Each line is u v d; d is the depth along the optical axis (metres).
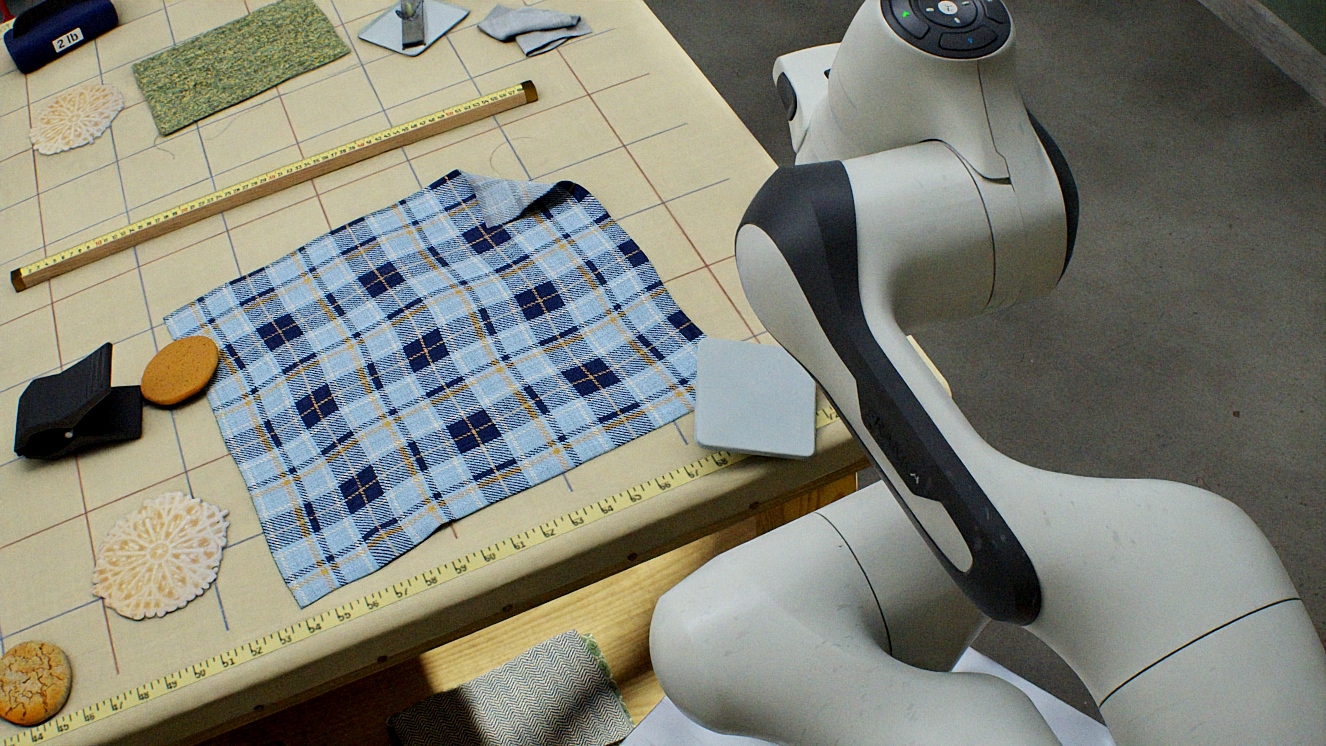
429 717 1.719
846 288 0.707
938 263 0.725
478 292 1.383
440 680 1.792
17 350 1.412
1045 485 0.662
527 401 1.285
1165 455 2.255
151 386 1.336
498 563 1.176
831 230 0.708
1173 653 0.626
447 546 1.192
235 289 1.425
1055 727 1.197
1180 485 0.664
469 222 1.447
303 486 1.249
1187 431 2.281
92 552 1.227
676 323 1.326
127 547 1.222
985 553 0.661
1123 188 2.668
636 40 1.625
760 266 0.732
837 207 0.714
